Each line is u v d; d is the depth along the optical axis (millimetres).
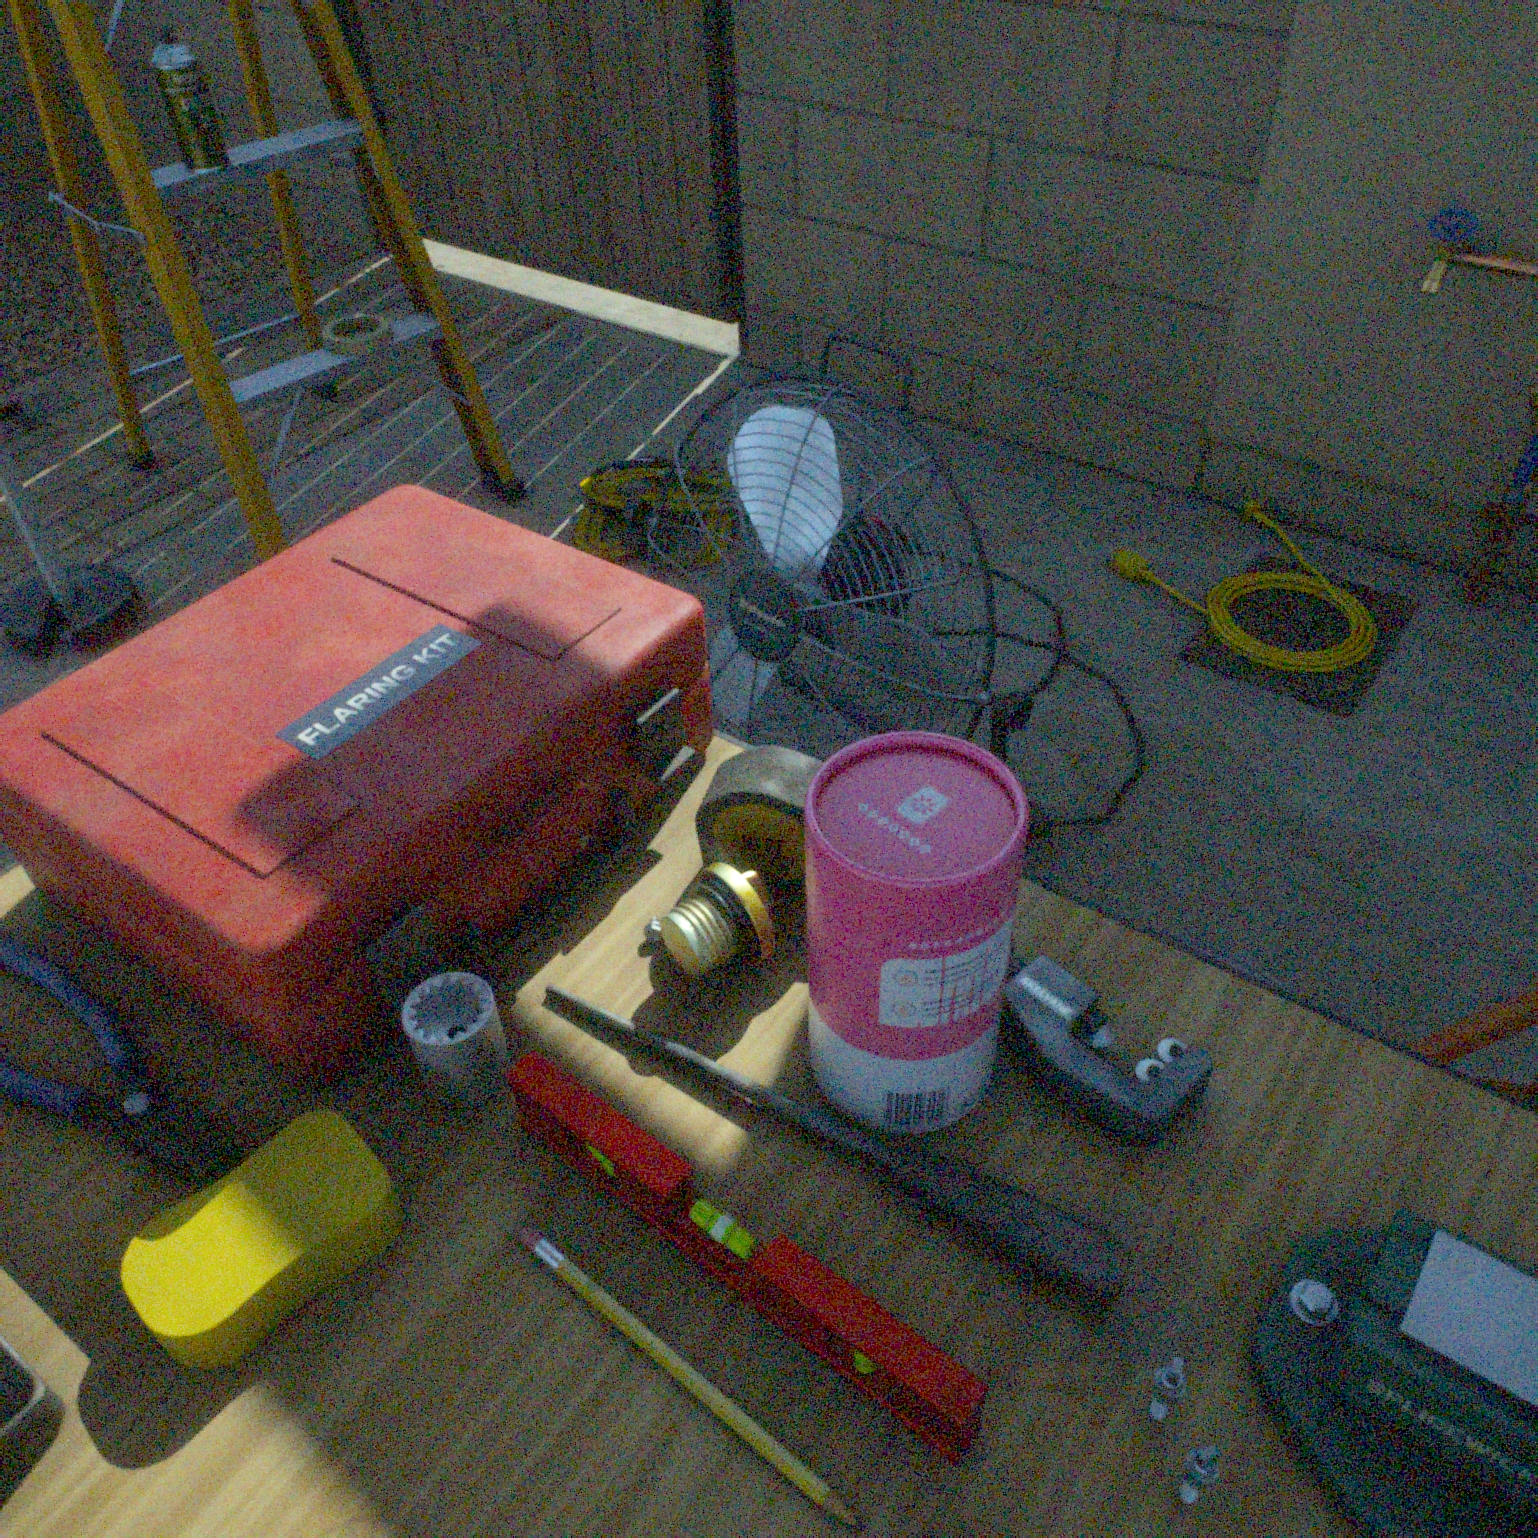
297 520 2379
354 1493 469
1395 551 2184
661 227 2783
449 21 2811
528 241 3046
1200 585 2128
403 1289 525
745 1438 474
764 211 2552
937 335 2473
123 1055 598
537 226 3001
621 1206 548
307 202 3381
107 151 1881
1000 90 2134
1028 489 2367
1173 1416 478
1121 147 2069
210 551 2312
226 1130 582
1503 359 1916
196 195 3661
